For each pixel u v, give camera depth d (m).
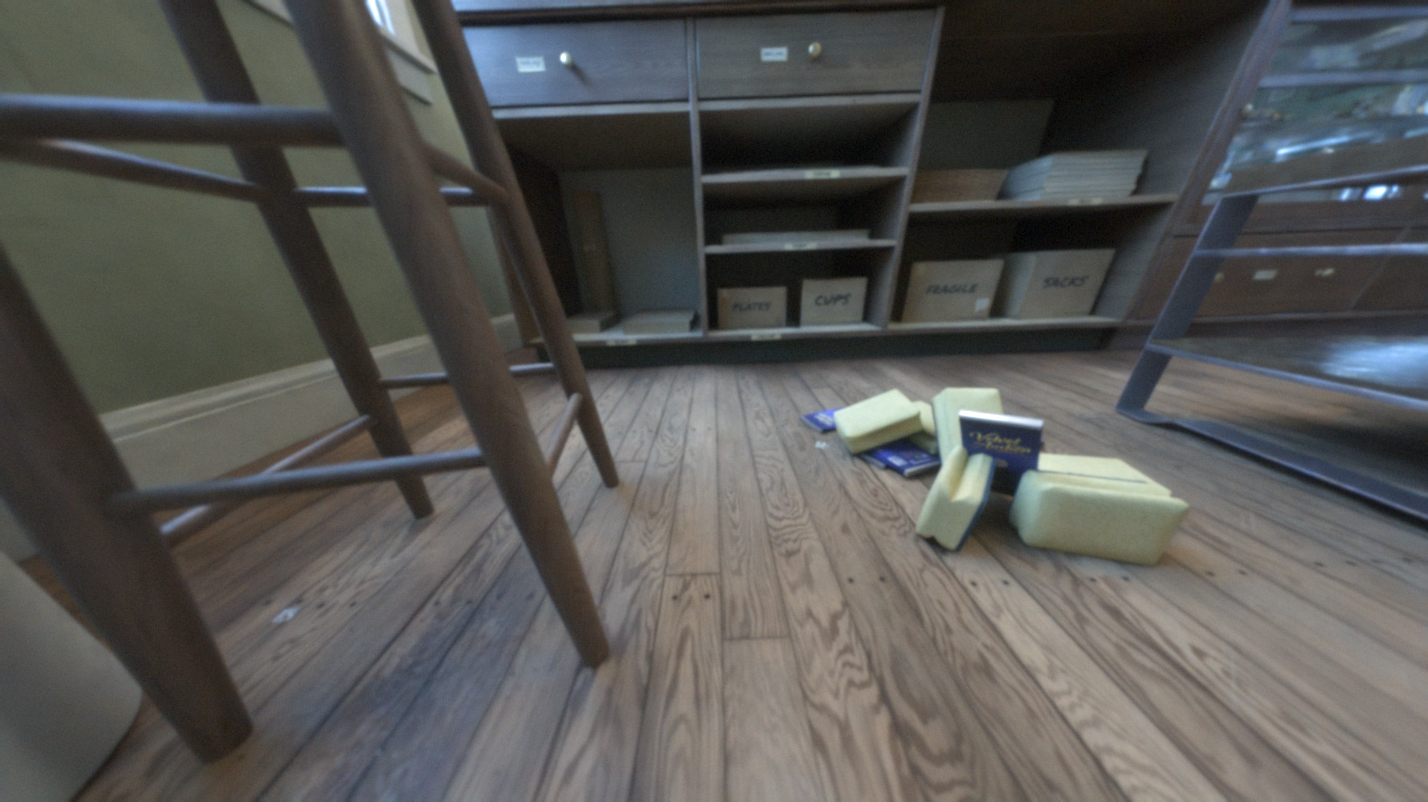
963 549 0.418
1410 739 0.246
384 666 0.316
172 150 0.606
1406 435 0.624
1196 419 0.711
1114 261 1.164
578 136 1.046
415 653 0.326
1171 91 1.006
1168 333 0.679
